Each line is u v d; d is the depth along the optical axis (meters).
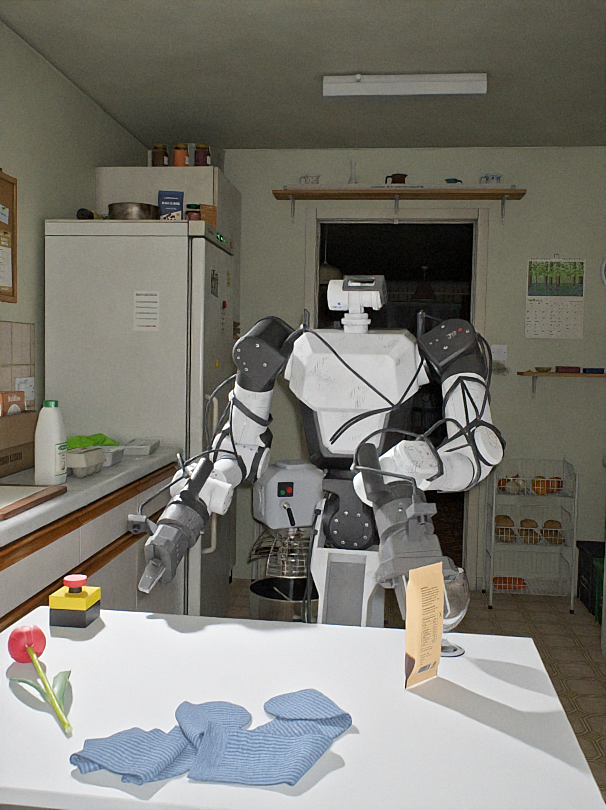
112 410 3.046
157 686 1.156
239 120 3.819
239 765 0.932
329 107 3.590
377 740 1.007
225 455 1.855
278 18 2.650
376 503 1.296
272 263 4.378
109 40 2.867
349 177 4.305
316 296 4.390
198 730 0.968
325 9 2.573
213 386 3.193
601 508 4.265
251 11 2.600
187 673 1.205
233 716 1.056
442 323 1.706
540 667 1.256
